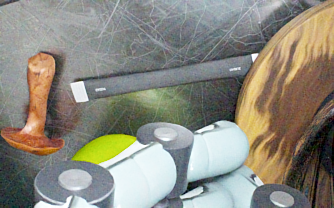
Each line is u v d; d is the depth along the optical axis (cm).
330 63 18.2
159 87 22.2
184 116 23.4
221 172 10.0
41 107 22.2
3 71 23.2
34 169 26.0
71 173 7.3
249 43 21.3
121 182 7.6
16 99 23.9
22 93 23.7
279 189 11.0
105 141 20.5
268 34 21.0
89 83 22.5
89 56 22.3
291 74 18.6
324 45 17.8
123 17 21.3
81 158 20.0
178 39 21.5
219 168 9.8
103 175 7.4
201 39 21.4
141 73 22.1
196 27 21.2
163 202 10.1
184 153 9.0
